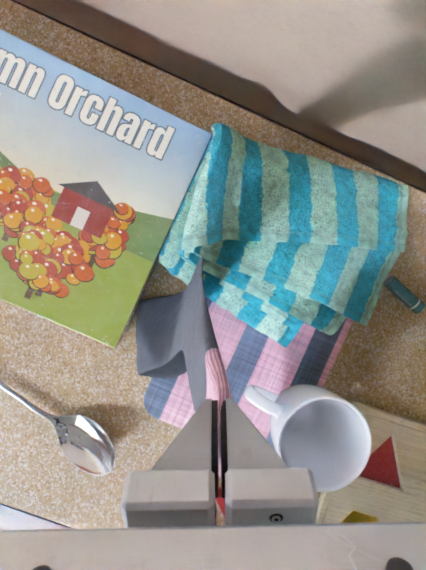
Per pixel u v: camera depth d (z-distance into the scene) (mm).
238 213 447
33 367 467
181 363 478
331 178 467
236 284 459
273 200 452
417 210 501
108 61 464
